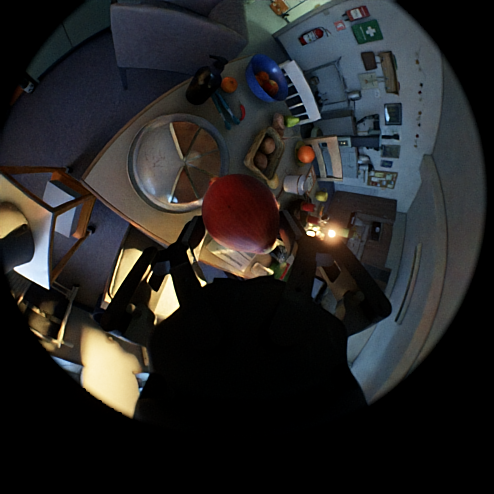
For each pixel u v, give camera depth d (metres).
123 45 0.254
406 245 1.613
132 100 0.678
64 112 0.348
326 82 1.635
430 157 0.888
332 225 1.168
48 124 0.274
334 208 3.457
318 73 1.583
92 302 0.557
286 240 0.098
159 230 0.354
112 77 0.513
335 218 3.253
